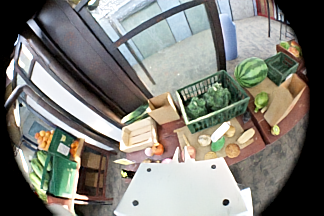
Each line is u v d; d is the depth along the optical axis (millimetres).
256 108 444
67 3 294
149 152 659
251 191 594
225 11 3040
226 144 492
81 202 837
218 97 560
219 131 353
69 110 977
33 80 602
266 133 359
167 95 755
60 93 786
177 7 433
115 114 928
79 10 363
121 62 664
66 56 550
